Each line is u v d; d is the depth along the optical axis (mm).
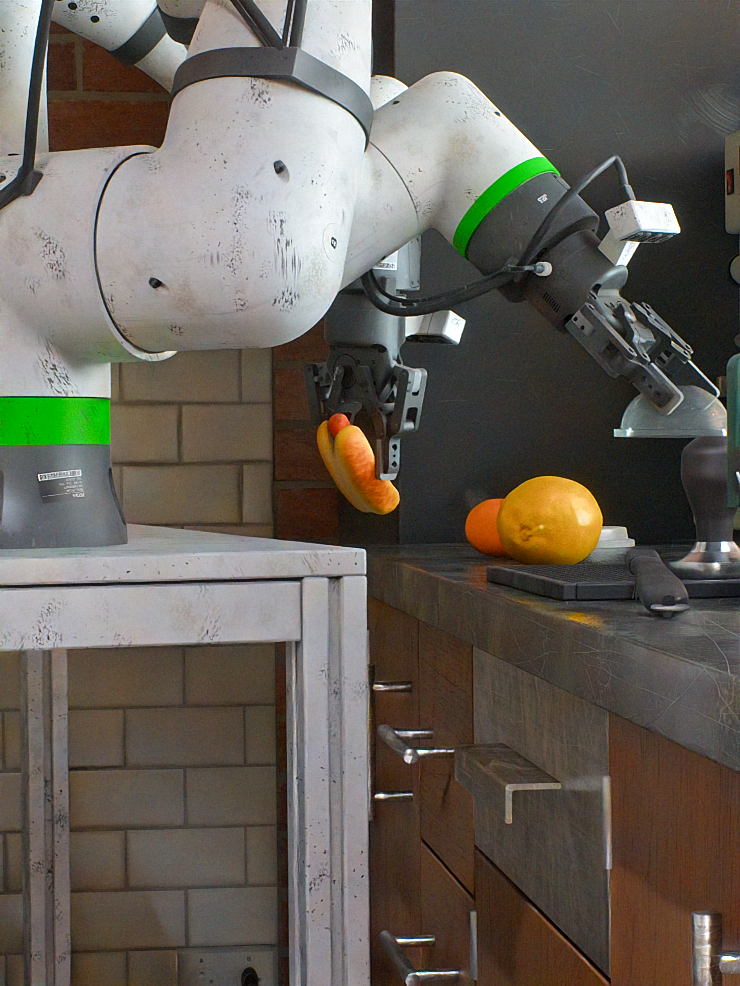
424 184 1918
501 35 2441
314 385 2235
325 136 1448
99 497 1532
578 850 1383
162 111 3019
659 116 2461
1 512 1504
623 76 2456
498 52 2441
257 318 1431
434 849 1965
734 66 2470
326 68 1452
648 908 1211
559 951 1443
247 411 3037
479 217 1912
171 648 3032
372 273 1970
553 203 1905
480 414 2445
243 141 1430
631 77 2457
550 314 1917
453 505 2443
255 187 1421
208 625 1405
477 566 1903
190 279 1427
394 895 2230
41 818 2316
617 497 2463
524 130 2445
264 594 1415
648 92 2460
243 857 3047
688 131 2465
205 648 3037
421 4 2431
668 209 1928
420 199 1921
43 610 1374
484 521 1995
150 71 2219
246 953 3010
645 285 2463
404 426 2167
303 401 3047
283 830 3055
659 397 1854
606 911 1310
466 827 1796
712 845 1084
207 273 1421
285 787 3053
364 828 1435
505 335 2446
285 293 1425
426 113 1928
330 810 1429
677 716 1044
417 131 1920
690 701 1021
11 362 1496
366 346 2181
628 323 1882
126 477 3021
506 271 1876
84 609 1382
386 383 2179
